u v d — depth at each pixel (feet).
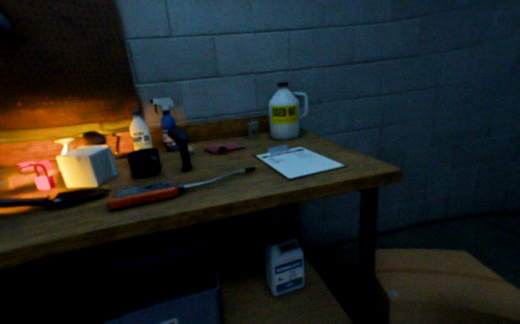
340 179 2.705
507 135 6.675
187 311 3.572
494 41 5.880
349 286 5.189
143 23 4.213
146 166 3.188
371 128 5.786
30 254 2.137
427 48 5.562
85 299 4.661
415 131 6.072
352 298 4.932
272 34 4.728
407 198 6.560
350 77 5.320
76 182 3.107
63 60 4.036
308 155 3.469
